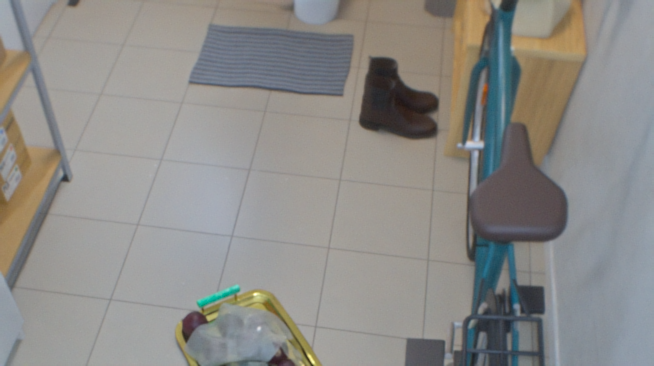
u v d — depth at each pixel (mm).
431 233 2510
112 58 3058
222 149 2748
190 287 2387
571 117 2395
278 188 2633
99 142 2774
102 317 2323
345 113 2857
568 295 2159
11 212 2410
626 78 1910
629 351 1639
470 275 2407
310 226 2531
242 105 2887
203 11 3240
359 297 2360
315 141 2769
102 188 2639
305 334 2282
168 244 2490
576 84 2390
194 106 2885
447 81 2961
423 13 3221
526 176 1273
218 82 2950
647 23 1811
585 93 2271
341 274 2413
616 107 1958
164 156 2729
